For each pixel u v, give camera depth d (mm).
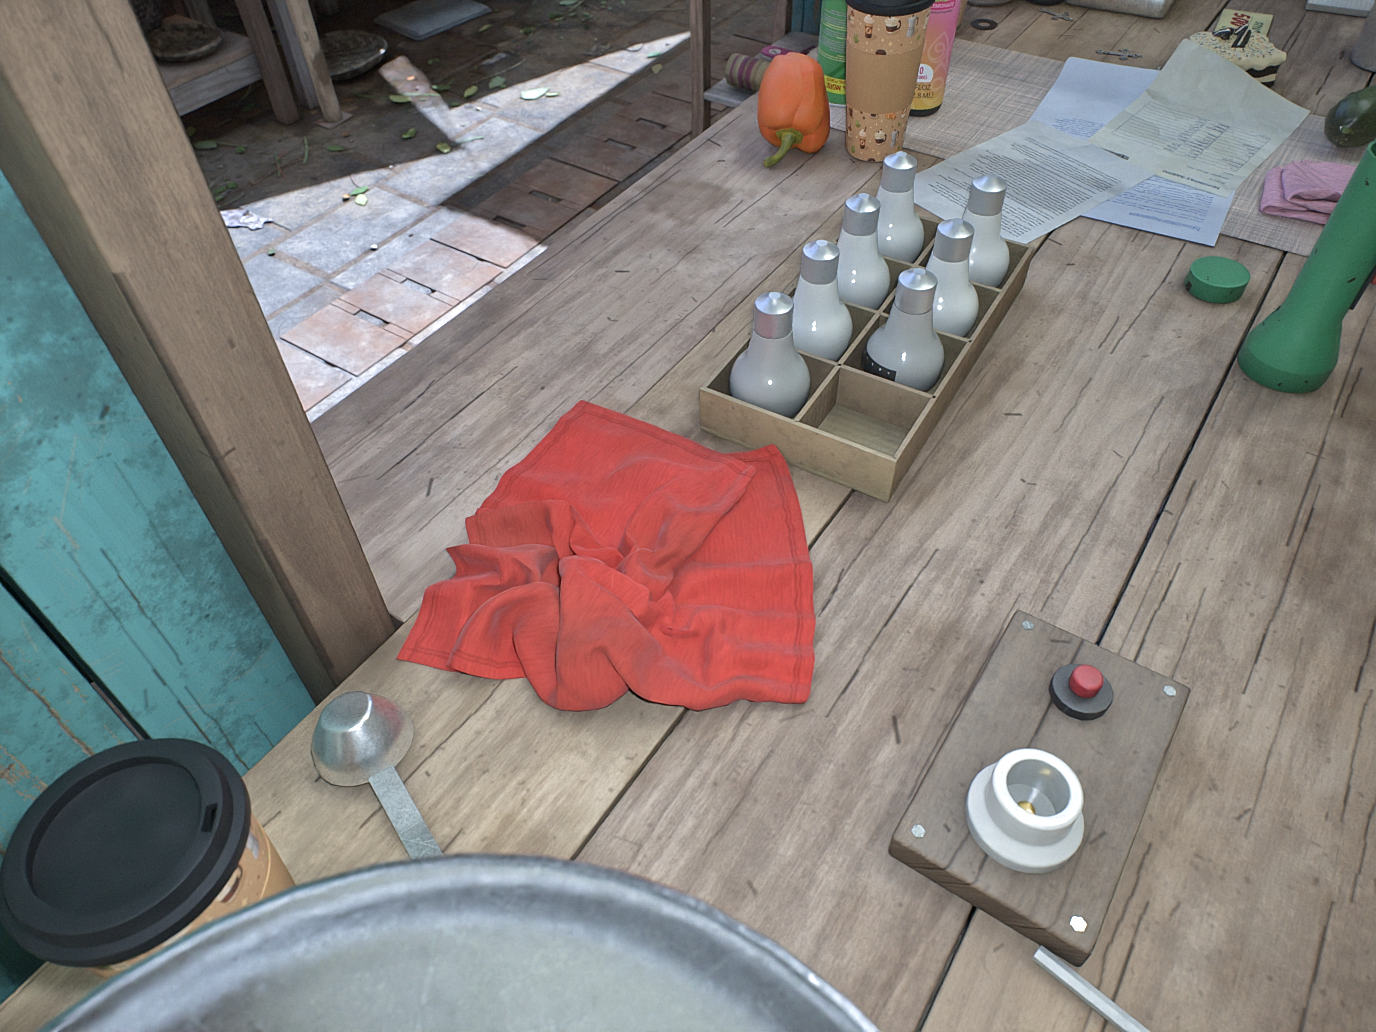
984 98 1061
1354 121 929
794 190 948
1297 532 642
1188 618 597
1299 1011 450
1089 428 713
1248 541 637
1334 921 477
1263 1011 450
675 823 516
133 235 368
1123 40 1155
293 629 555
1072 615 601
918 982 461
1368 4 1180
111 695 516
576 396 749
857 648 588
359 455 710
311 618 538
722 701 552
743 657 570
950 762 512
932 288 659
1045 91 1069
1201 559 628
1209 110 1024
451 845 510
